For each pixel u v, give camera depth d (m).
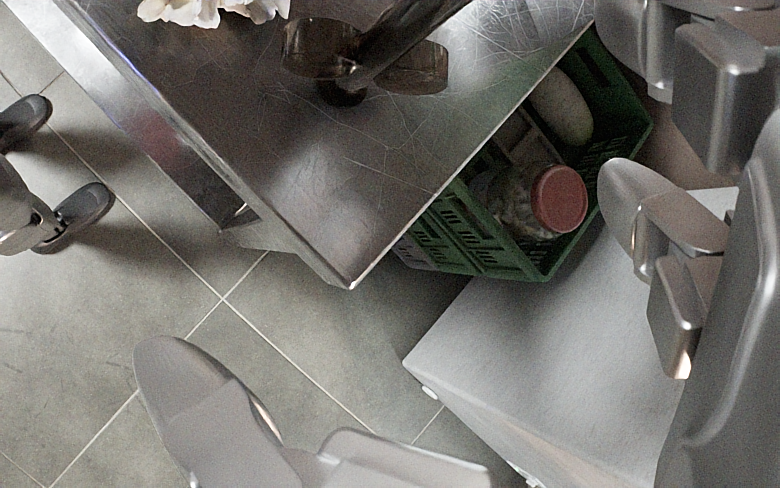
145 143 0.843
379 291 1.212
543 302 0.977
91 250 0.988
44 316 0.953
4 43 0.910
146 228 1.029
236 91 0.250
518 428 0.785
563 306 0.919
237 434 0.066
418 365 1.147
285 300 1.134
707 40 0.073
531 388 0.816
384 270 1.216
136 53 0.232
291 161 0.261
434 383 1.069
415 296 1.245
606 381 0.703
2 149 0.918
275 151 0.258
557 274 1.012
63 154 0.965
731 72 0.064
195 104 0.243
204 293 1.072
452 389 0.985
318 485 0.061
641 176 0.137
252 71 0.253
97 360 0.992
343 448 0.064
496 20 0.304
